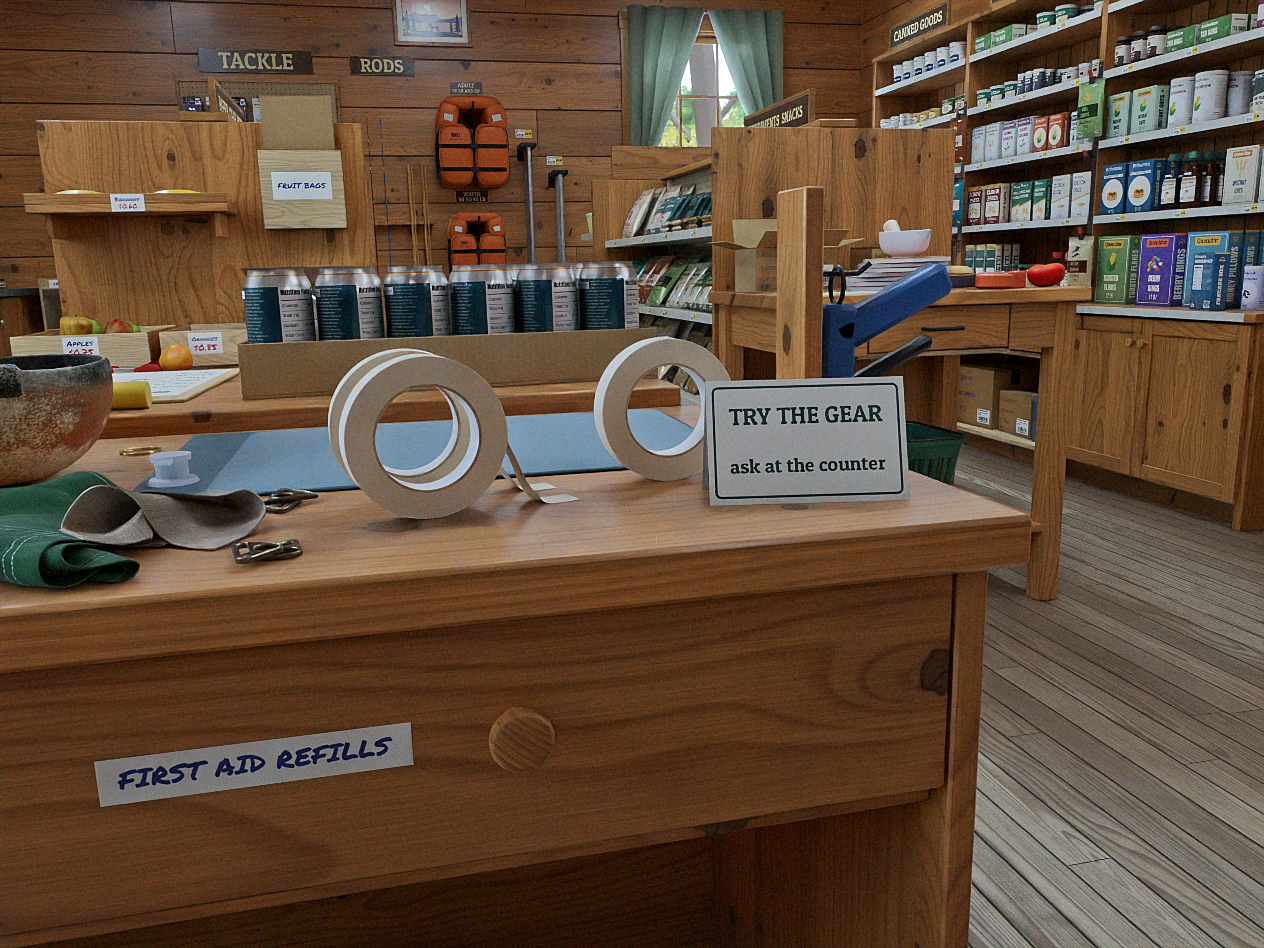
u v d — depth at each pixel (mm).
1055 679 2249
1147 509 3725
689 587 508
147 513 527
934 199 3125
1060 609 2694
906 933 671
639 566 500
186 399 976
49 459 677
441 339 1016
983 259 4945
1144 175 3871
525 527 550
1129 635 2498
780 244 849
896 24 5555
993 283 2542
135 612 446
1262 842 1610
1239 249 3526
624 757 548
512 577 485
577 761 541
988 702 2141
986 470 4475
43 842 482
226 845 504
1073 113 4237
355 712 506
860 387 598
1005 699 2154
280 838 510
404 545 520
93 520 540
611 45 6212
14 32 5448
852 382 598
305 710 500
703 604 541
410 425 883
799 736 572
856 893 745
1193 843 1612
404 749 516
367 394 546
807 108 3187
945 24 5084
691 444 666
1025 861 1575
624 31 6196
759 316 2728
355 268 997
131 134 2561
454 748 523
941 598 576
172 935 977
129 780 485
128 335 2315
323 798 511
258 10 5709
